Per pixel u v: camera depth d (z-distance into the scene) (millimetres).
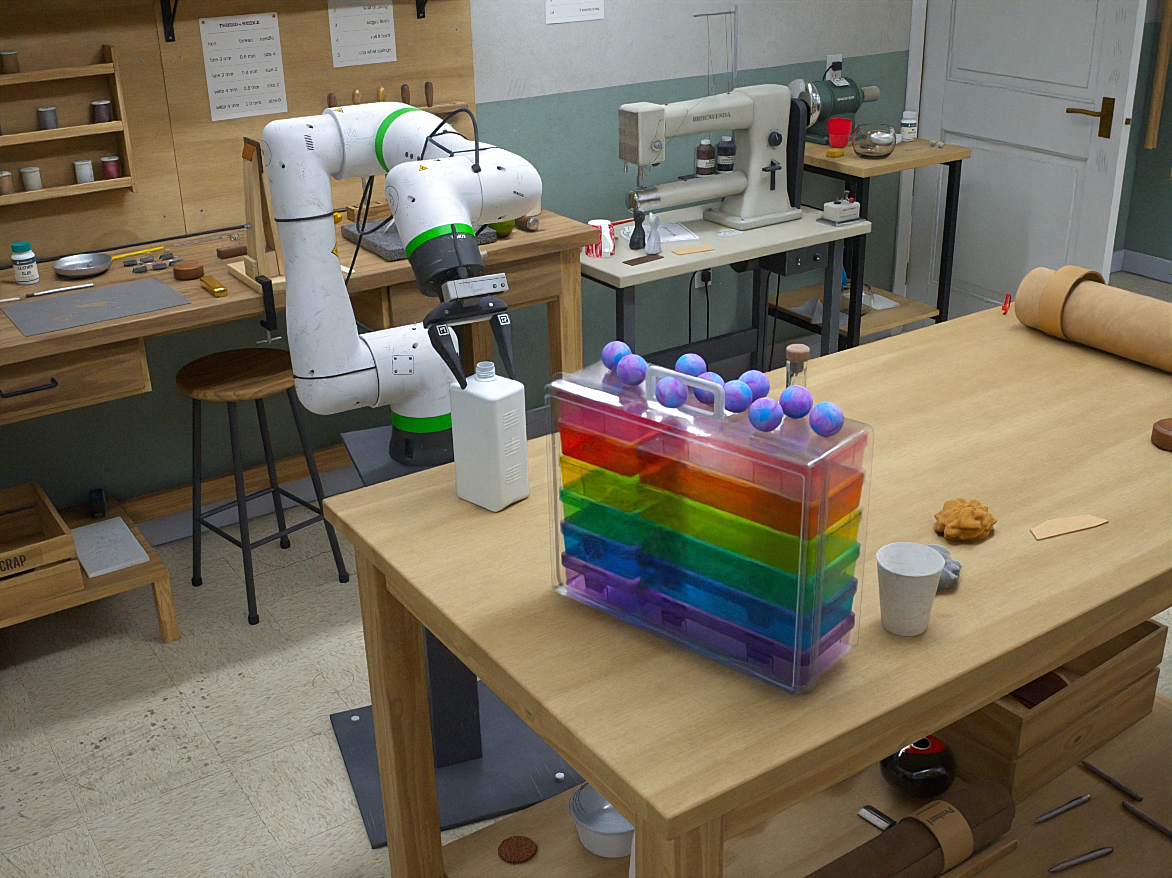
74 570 3000
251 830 2535
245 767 2717
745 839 2198
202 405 3587
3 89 3016
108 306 2821
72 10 3044
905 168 4049
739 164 3869
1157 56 5404
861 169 3956
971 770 2299
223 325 3544
